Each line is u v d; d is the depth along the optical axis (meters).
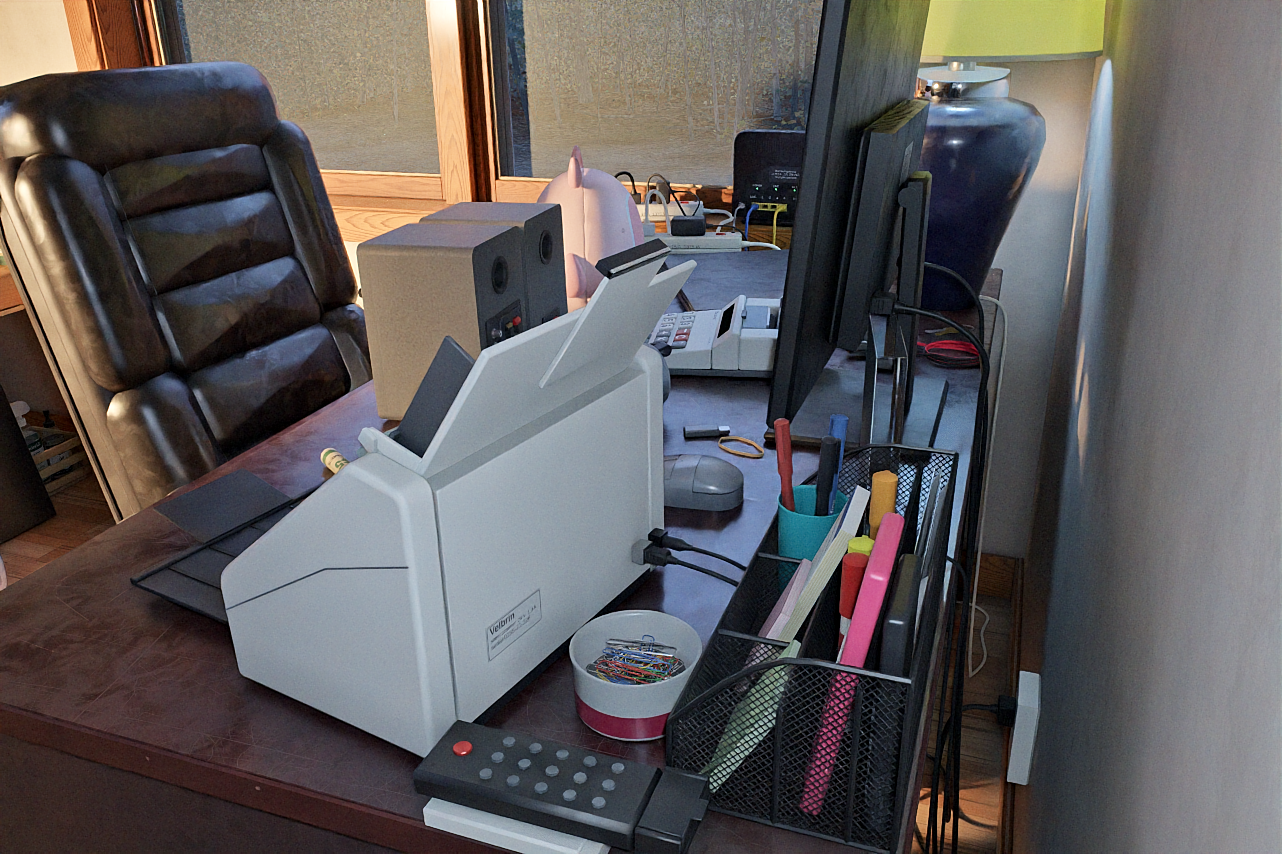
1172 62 0.755
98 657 0.782
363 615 0.641
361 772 0.658
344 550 0.629
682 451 1.120
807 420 1.164
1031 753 1.268
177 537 0.958
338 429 1.198
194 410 1.428
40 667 0.771
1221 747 0.377
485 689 0.690
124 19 2.593
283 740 0.688
